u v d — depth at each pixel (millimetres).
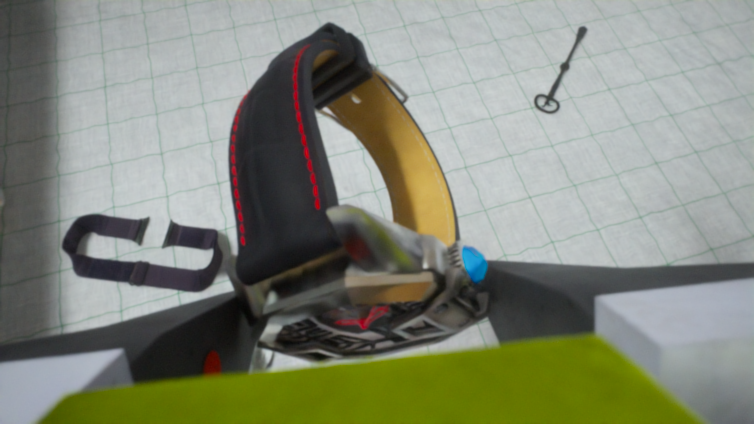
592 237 432
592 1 567
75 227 397
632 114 495
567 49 531
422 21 541
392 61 513
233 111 476
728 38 549
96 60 497
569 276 67
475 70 513
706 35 550
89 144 452
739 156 477
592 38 540
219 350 77
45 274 396
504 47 529
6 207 421
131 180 438
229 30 523
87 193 430
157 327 63
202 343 71
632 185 457
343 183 445
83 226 404
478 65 516
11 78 482
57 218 418
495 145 471
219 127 467
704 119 496
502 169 459
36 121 461
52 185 432
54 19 520
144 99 478
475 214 437
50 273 397
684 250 430
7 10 522
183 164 447
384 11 546
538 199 447
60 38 508
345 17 539
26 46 501
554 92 496
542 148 472
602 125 487
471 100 494
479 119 484
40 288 391
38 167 440
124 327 66
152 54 504
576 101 500
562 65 509
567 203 446
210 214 426
